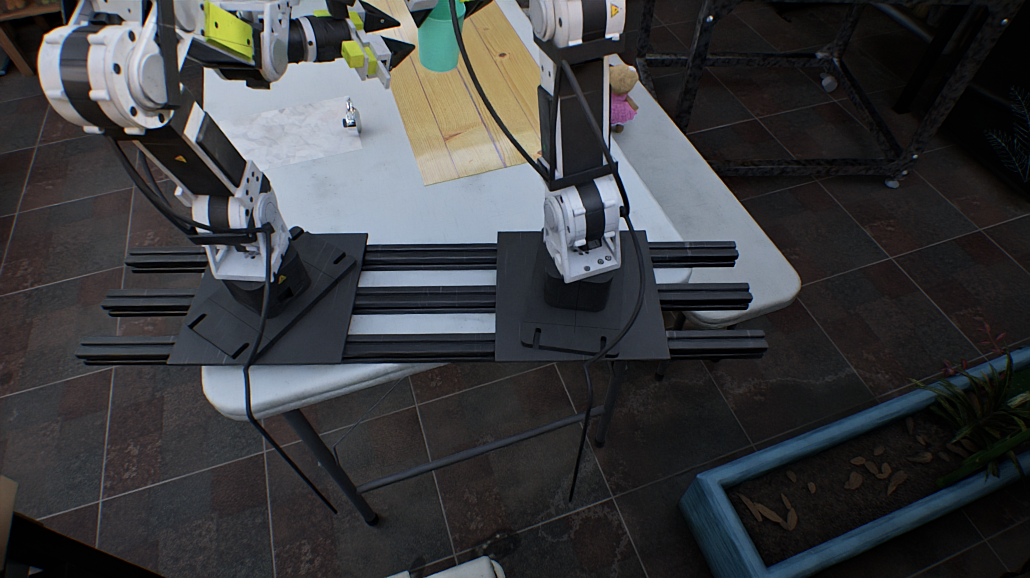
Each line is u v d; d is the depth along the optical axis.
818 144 2.223
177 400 1.538
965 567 1.284
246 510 1.361
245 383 0.698
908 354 1.636
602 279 0.717
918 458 1.268
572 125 0.613
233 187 0.621
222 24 0.573
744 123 2.302
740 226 1.341
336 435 1.481
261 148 1.045
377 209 0.949
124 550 1.301
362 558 1.298
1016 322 1.706
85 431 1.480
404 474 1.202
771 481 1.241
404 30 1.305
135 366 1.602
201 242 0.662
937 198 2.040
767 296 1.215
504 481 1.409
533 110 1.116
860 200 2.030
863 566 1.288
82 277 1.800
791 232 1.931
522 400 1.545
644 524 1.347
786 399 1.548
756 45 2.676
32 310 1.720
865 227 1.948
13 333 1.667
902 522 1.147
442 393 1.557
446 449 1.459
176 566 1.282
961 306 1.742
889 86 2.478
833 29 2.778
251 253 0.734
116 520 1.342
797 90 2.450
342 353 0.736
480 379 1.584
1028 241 1.913
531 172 1.006
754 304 1.202
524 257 0.837
